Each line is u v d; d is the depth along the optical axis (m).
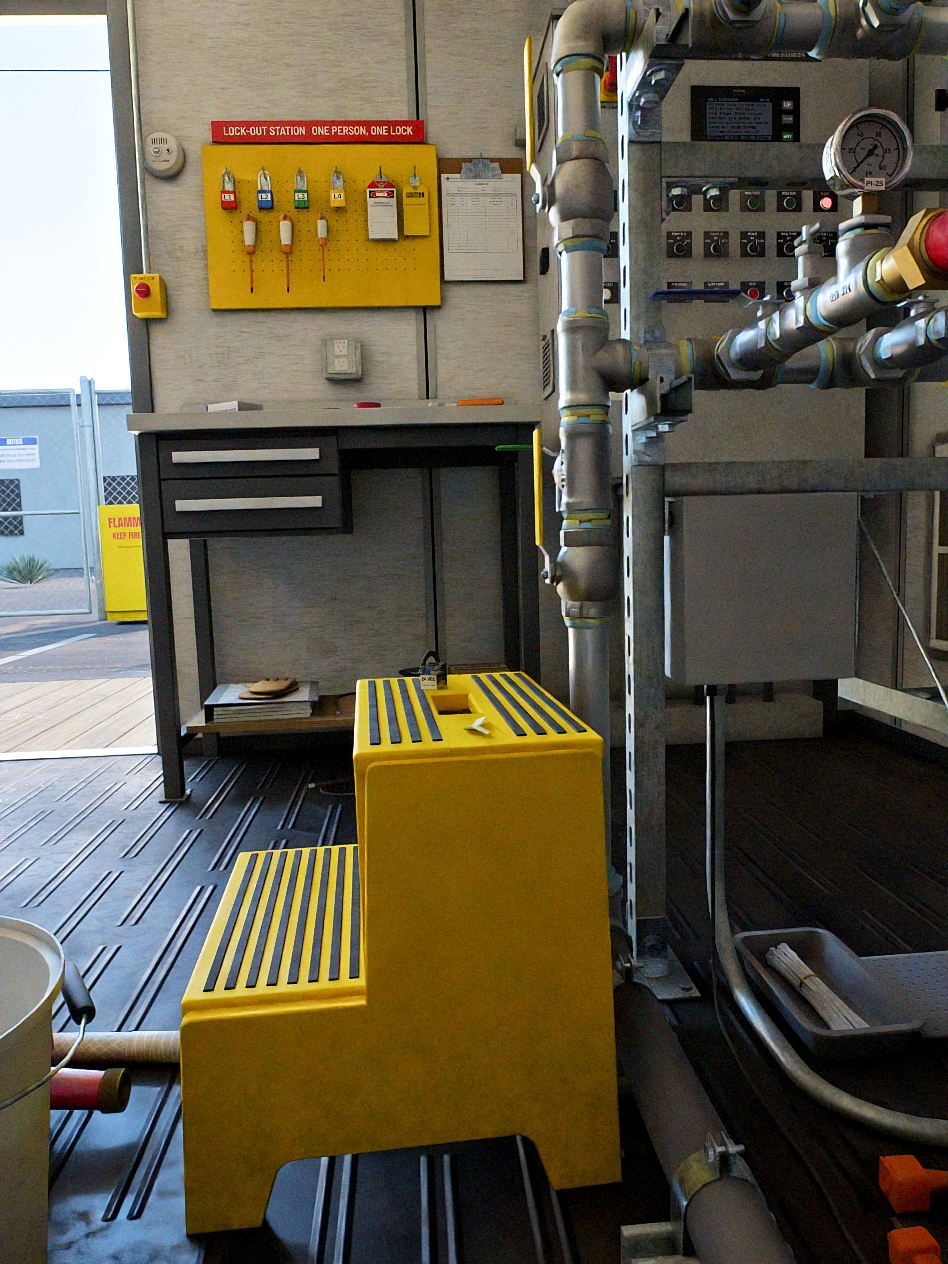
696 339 0.993
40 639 5.655
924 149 1.041
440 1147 0.836
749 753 2.262
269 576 2.412
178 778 1.994
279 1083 0.729
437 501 2.421
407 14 2.269
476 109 2.312
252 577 2.409
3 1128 0.582
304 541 2.409
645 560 1.073
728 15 0.914
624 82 1.013
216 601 2.409
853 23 0.957
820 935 1.161
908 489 1.088
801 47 0.979
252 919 0.879
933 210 0.592
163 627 1.953
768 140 2.014
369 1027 0.733
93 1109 0.857
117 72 2.224
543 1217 0.745
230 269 2.287
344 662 2.455
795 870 1.484
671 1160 0.665
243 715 2.095
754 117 2.005
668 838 1.660
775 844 1.609
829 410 2.106
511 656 2.416
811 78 2.012
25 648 5.168
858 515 1.093
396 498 2.414
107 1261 0.709
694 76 1.992
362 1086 0.739
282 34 2.254
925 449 2.123
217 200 2.265
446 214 2.322
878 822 1.707
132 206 2.264
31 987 0.717
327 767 2.257
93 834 1.783
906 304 0.900
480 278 2.348
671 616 1.104
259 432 1.938
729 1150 0.624
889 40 0.970
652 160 1.019
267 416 1.879
